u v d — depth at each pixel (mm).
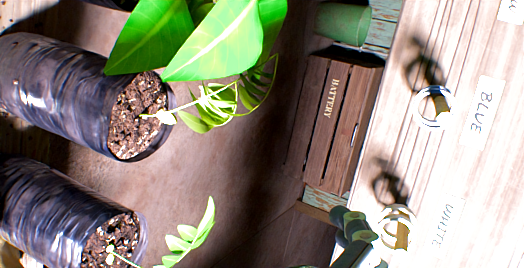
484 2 302
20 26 462
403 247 286
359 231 220
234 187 2526
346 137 2808
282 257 3771
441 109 270
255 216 2942
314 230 4460
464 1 309
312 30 2827
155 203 1891
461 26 312
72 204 410
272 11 330
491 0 300
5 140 488
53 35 502
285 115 2865
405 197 352
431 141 335
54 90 383
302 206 3598
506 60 302
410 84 336
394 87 342
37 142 527
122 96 371
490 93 310
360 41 2842
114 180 1620
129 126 390
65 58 397
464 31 312
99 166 1531
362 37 2854
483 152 319
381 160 356
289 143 3086
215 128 2138
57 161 1364
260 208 2977
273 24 340
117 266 438
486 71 310
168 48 281
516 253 319
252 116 2450
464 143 324
